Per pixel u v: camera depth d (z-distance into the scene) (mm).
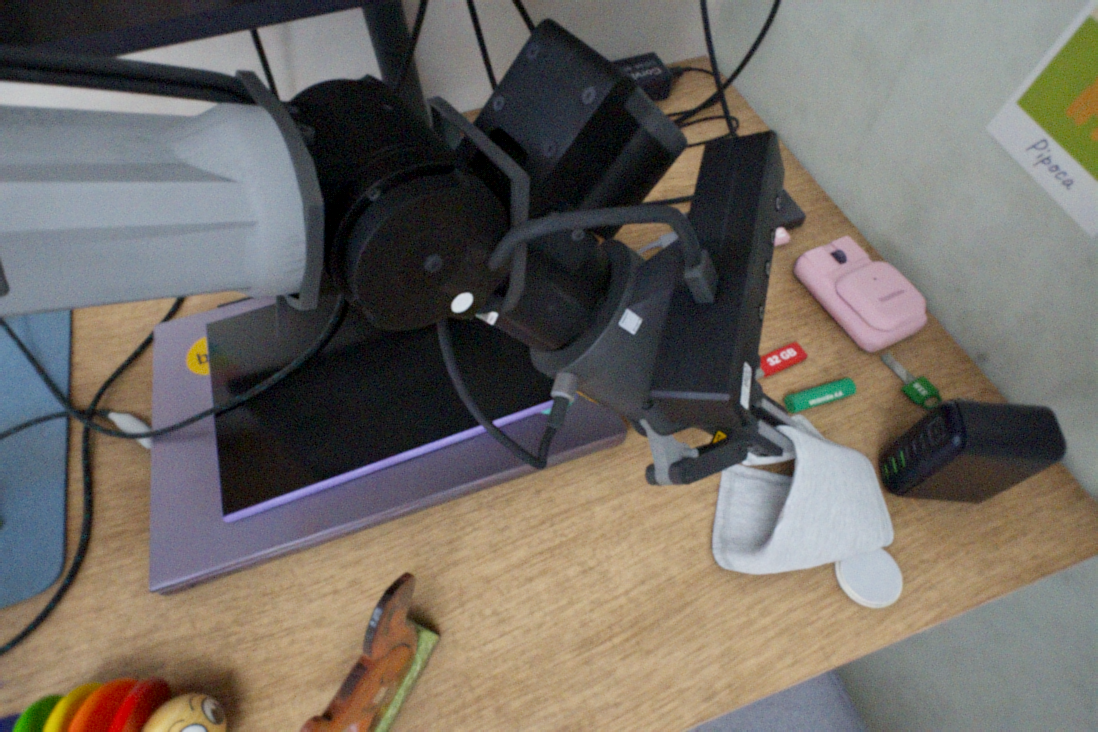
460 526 394
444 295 202
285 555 381
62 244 129
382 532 394
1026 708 516
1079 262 366
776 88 590
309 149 161
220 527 377
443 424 401
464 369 424
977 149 407
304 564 384
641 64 617
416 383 419
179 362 446
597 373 269
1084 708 459
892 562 367
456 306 210
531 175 212
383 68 527
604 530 390
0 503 409
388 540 391
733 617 360
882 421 426
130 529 400
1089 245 357
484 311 241
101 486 417
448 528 394
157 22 335
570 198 225
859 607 361
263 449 395
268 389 420
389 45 506
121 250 137
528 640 356
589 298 257
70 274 134
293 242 160
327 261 176
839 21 489
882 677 727
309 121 172
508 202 217
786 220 514
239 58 522
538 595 370
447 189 170
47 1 311
